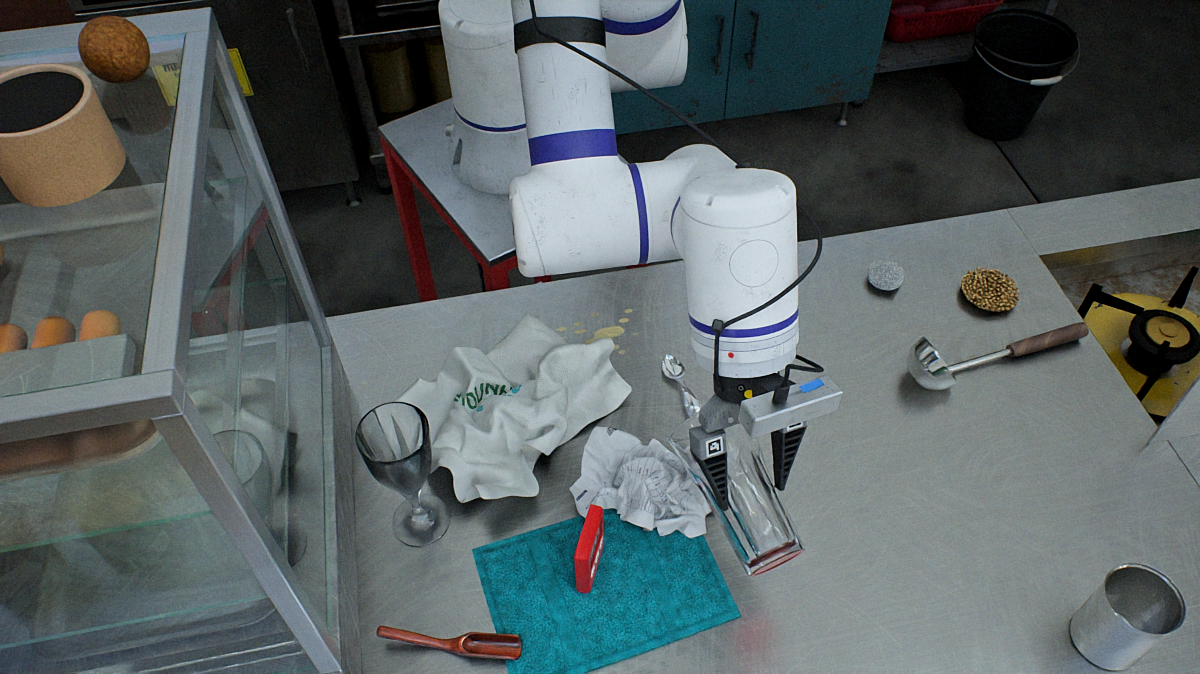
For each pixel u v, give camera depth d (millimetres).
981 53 2669
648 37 1345
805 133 2872
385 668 995
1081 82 3016
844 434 1172
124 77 731
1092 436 1166
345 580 985
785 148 2829
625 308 1308
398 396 1218
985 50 2632
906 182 2727
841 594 1040
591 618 1022
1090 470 1135
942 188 2709
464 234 1480
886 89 3006
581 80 892
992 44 2814
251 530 681
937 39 2934
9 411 548
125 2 2081
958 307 1302
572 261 918
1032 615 1022
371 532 1095
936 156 2797
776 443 953
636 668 991
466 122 1465
